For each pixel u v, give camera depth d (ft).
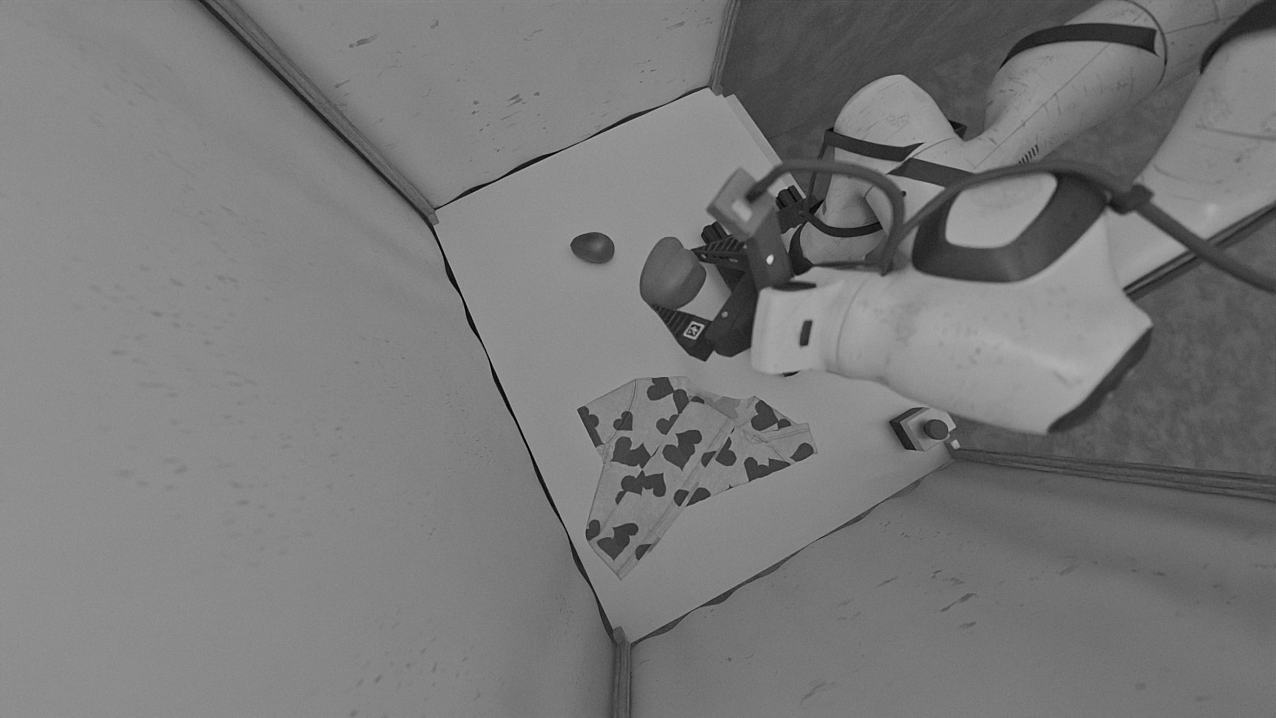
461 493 1.416
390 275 1.770
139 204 0.719
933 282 0.728
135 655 0.443
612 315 2.633
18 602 0.377
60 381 0.510
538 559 1.787
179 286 0.738
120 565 0.468
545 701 1.282
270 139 1.315
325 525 0.794
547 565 1.840
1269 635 0.836
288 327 0.990
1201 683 0.840
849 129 1.435
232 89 1.199
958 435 4.694
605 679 1.879
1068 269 0.606
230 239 0.909
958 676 1.148
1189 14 0.901
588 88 2.493
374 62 1.764
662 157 2.864
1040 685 1.003
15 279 0.507
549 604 1.681
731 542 2.335
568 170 2.862
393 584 0.912
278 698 0.574
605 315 2.635
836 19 3.850
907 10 4.211
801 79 4.566
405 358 1.540
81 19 0.786
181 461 0.599
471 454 1.655
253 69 1.409
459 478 1.448
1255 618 0.882
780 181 2.802
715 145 2.874
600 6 2.026
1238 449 4.553
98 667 0.409
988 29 5.438
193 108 1.001
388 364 1.400
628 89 2.692
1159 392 4.723
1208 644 0.893
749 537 2.338
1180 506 1.286
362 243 1.612
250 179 1.093
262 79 1.439
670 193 2.803
